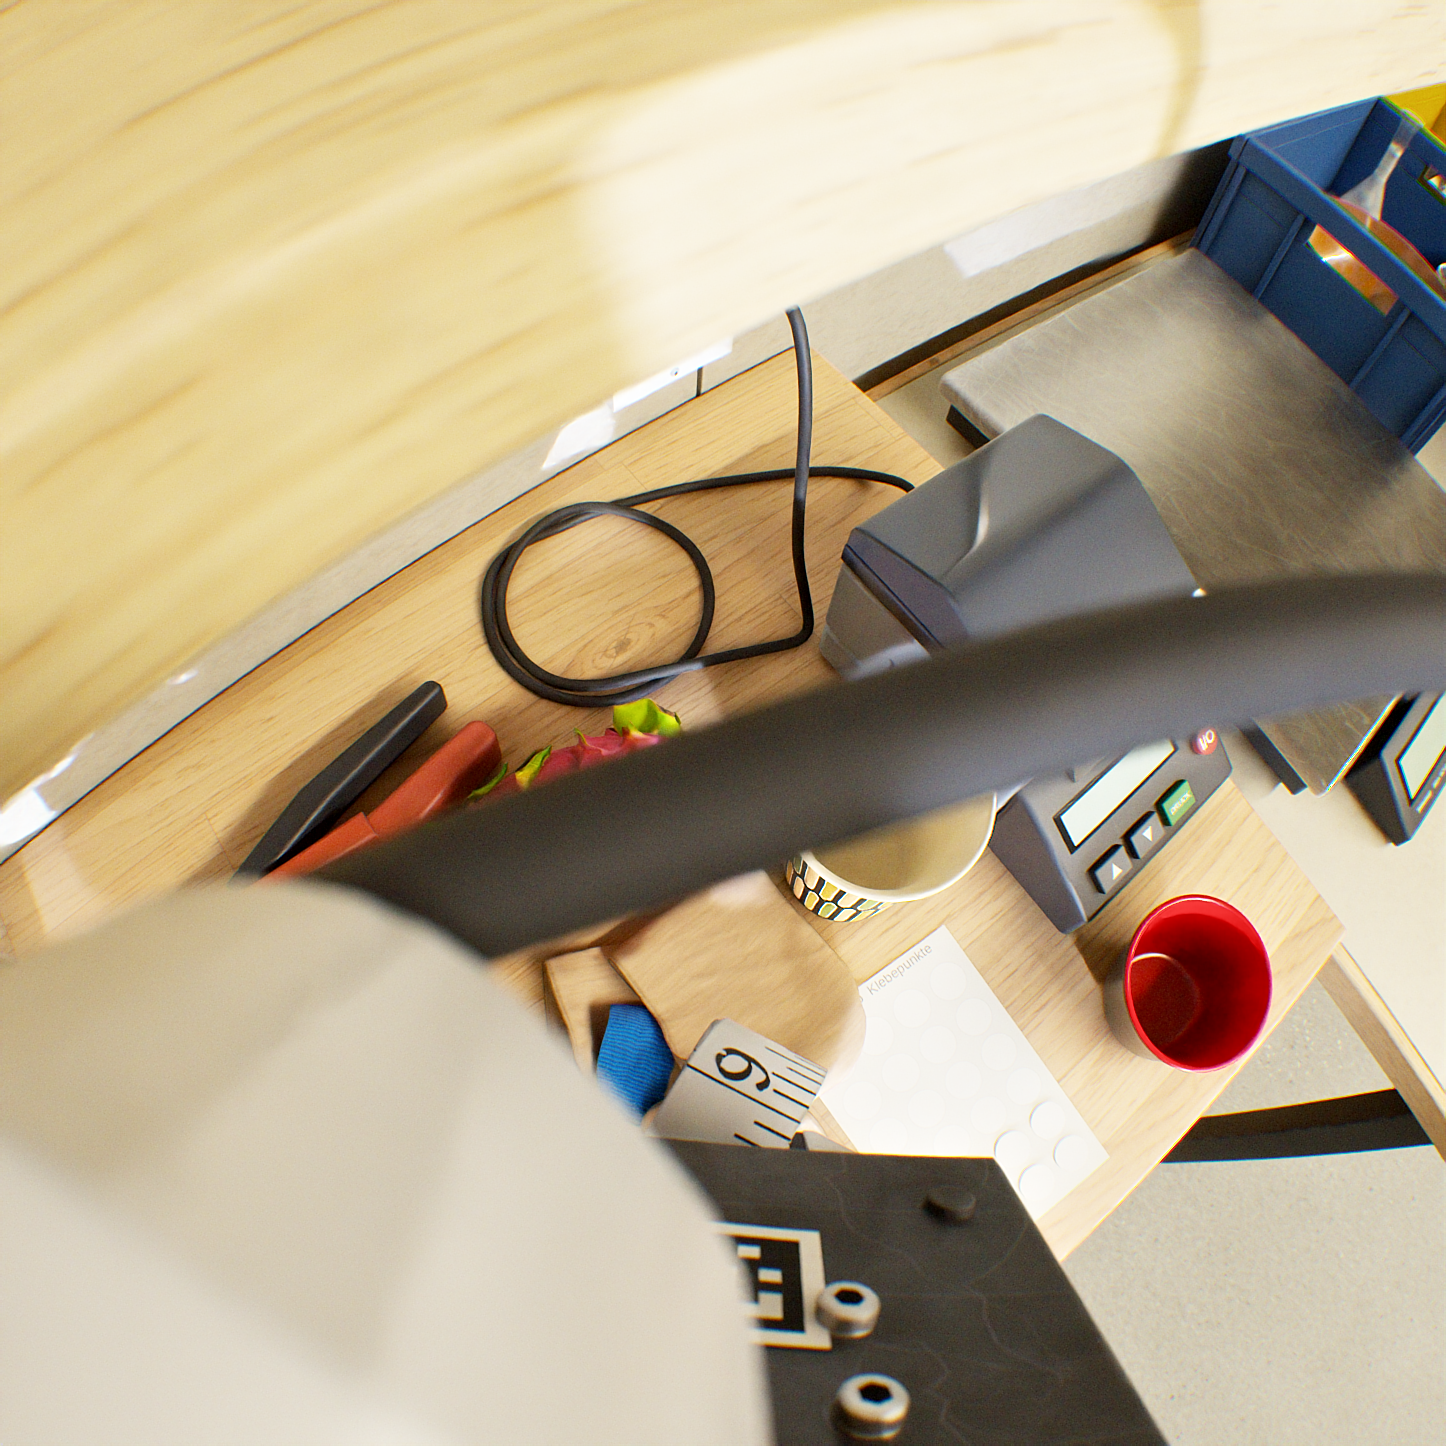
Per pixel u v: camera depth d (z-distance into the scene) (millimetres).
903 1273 92
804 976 460
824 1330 80
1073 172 66
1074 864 444
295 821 448
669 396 588
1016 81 52
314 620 525
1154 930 453
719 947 464
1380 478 646
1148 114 64
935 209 59
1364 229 619
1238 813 516
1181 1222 1283
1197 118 69
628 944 456
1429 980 552
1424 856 588
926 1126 443
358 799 488
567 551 551
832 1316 80
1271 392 667
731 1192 107
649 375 56
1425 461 744
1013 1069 456
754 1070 151
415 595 535
